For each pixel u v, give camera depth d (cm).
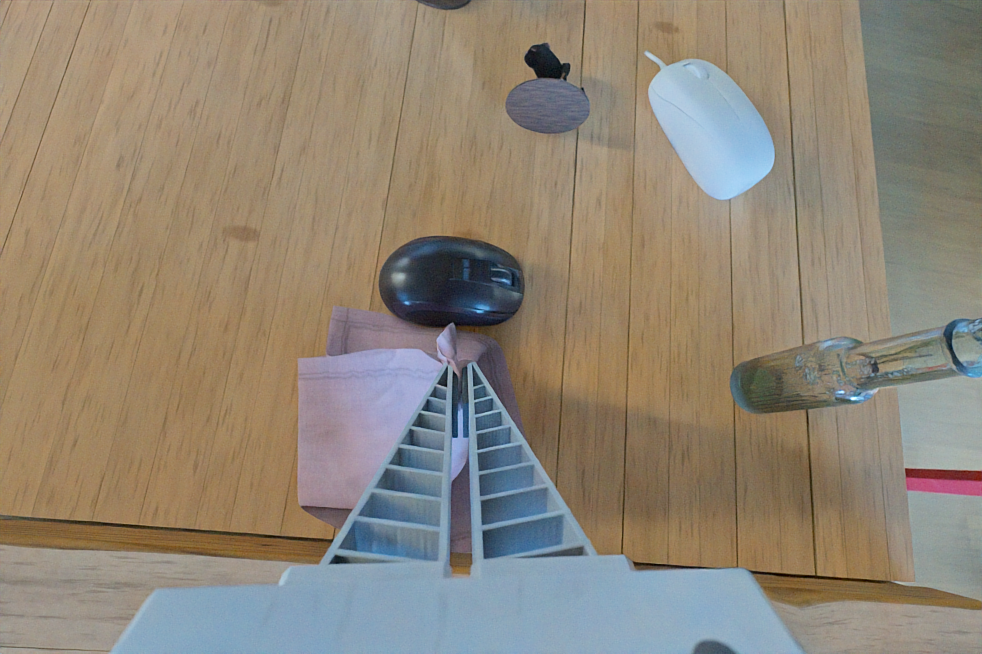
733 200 40.5
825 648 28.6
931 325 146.8
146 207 33.0
